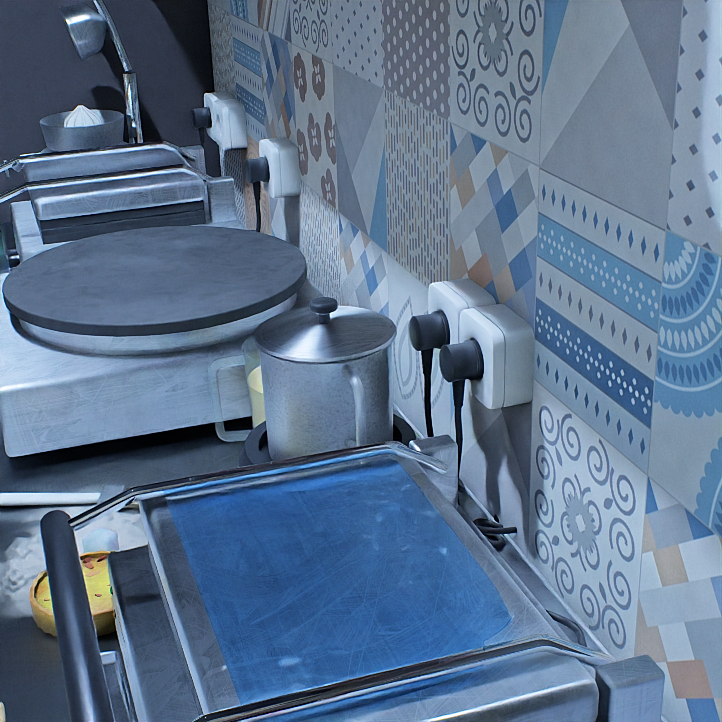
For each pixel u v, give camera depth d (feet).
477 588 2.734
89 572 3.700
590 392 3.239
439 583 2.757
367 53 4.587
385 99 4.471
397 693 2.402
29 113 7.308
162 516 3.077
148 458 4.578
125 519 4.161
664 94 2.670
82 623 2.647
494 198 3.652
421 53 4.047
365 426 3.563
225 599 2.724
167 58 7.453
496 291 3.748
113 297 4.835
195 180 5.952
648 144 2.766
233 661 2.514
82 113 6.909
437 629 2.595
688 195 2.641
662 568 3.011
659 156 2.729
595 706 2.428
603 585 3.346
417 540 2.931
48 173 6.180
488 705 2.363
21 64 7.188
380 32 4.409
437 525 2.993
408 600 2.698
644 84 2.743
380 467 3.284
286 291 4.875
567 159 3.159
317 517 3.048
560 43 3.097
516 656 2.452
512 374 3.552
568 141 3.138
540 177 3.328
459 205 3.931
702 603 2.852
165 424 4.658
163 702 2.757
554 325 3.388
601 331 3.126
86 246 5.485
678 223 2.697
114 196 5.835
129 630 3.023
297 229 6.064
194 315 4.617
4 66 7.161
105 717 2.361
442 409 4.397
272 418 3.794
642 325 2.919
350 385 3.655
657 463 2.953
